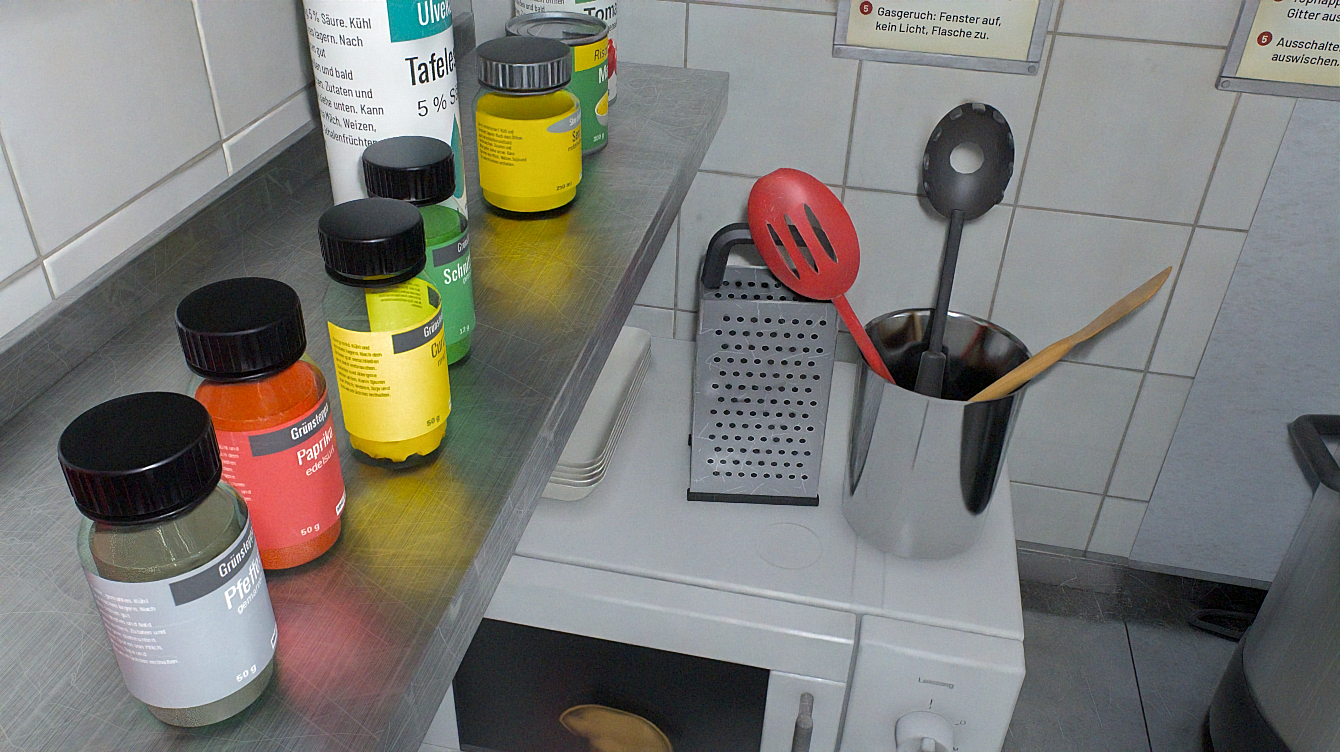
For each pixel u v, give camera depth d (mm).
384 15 500
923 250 998
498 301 572
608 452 818
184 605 305
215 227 601
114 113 529
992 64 886
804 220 688
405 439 441
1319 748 851
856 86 931
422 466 453
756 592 763
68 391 490
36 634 370
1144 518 1109
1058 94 898
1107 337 1008
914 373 833
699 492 838
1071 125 910
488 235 638
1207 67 863
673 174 724
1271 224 920
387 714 346
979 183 771
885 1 880
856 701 757
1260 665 912
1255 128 881
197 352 345
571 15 750
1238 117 879
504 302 572
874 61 914
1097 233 956
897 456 746
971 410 710
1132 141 906
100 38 512
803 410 798
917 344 819
